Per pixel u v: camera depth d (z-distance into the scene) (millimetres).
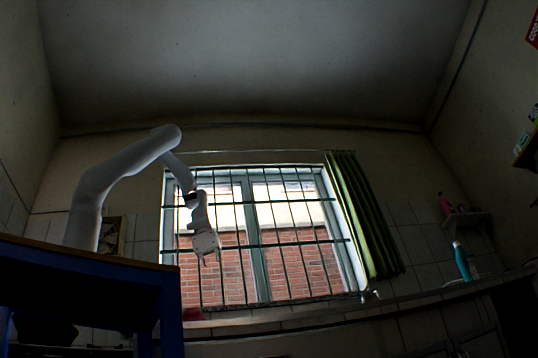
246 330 893
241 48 2052
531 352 1059
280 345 890
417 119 2784
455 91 2244
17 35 1234
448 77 2289
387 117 2740
